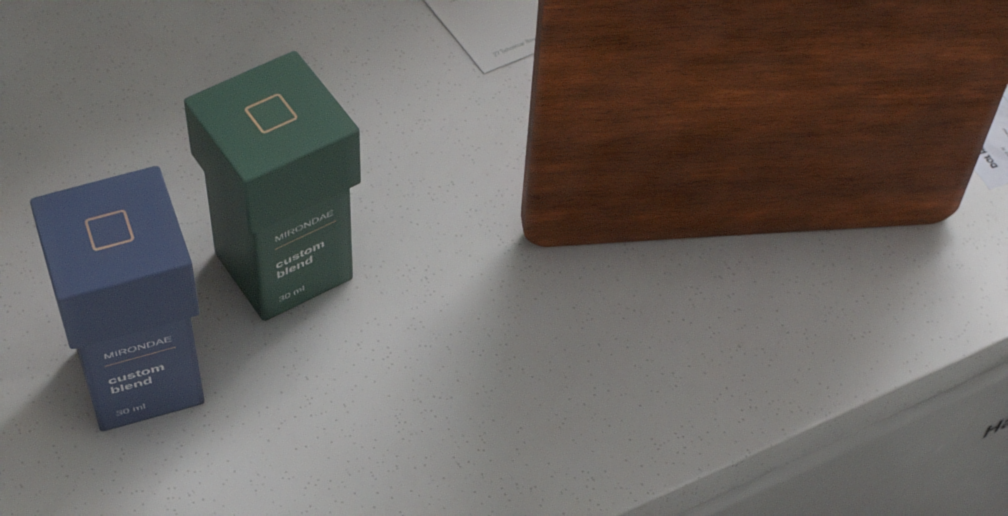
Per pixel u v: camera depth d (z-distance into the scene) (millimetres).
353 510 835
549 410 864
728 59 804
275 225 832
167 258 767
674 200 889
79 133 953
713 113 835
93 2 1005
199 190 933
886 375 876
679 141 851
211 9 1002
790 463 910
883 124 852
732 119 840
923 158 877
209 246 914
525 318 892
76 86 971
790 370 877
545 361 879
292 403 865
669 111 832
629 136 845
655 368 877
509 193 933
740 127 846
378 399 866
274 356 879
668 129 843
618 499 839
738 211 901
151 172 792
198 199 930
